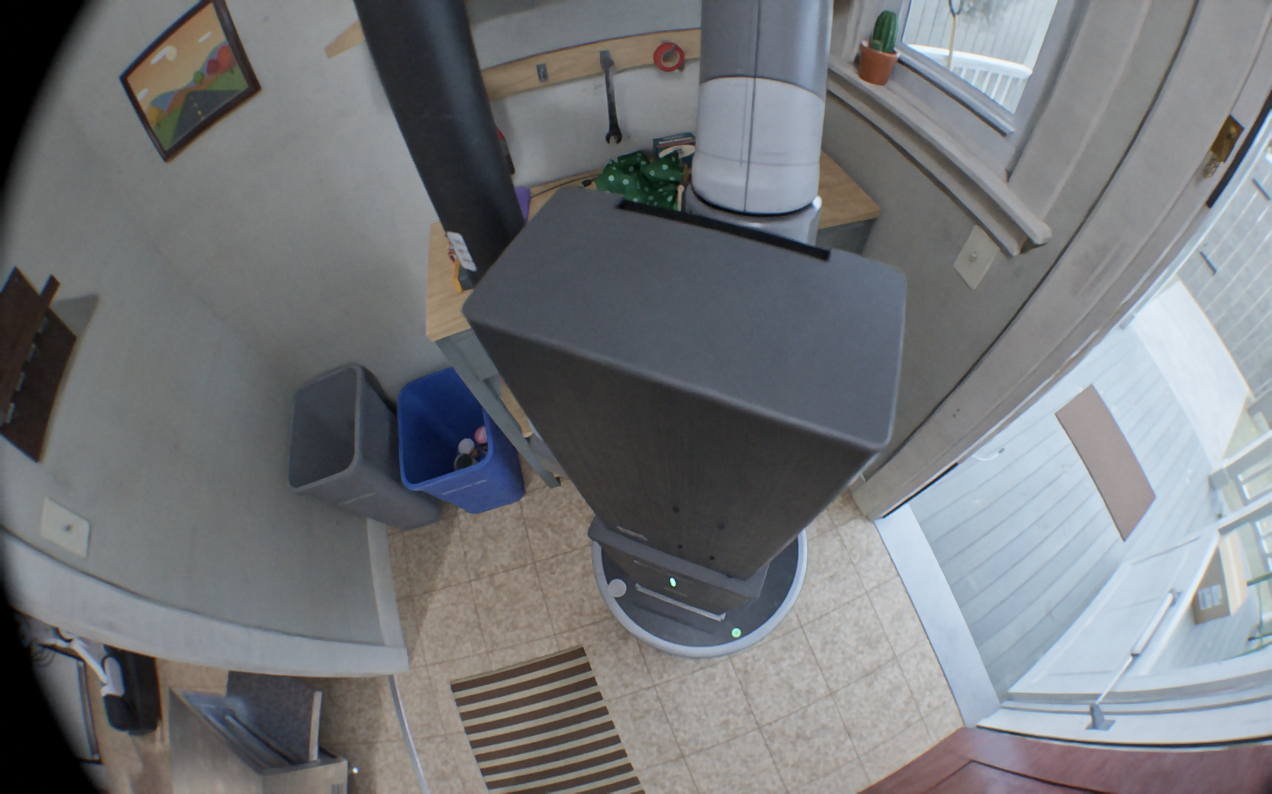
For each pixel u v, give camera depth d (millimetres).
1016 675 1114
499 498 1396
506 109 773
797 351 174
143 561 351
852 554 1390
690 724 1121
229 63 368
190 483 552
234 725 692
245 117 476
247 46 376
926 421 993
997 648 1177
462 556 1371
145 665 758
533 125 830
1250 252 1435
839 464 174
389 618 1180
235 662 487
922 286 893
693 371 170
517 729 1084
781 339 177
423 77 154
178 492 507
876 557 1380
